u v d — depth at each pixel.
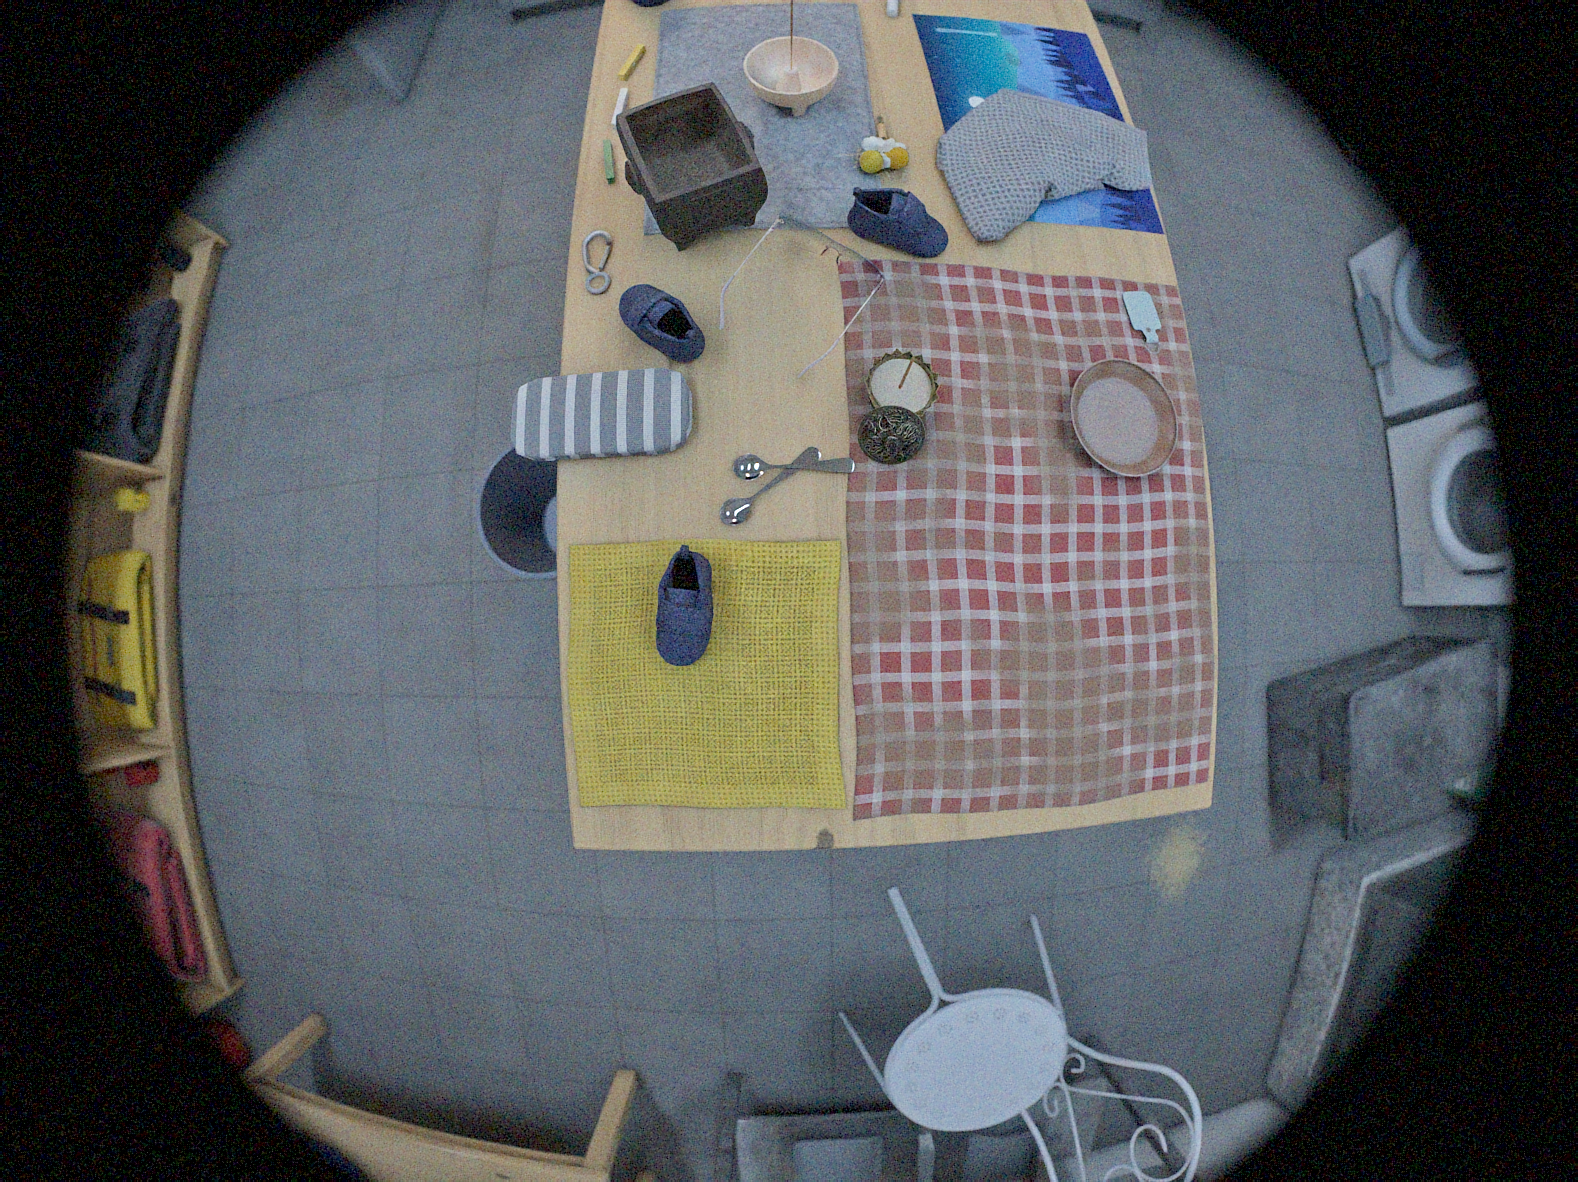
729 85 0.705
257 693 1.547
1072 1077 1.536
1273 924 1.541
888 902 1.543
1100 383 0.699
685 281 0.705
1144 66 1.573
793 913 1.543
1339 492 1.556
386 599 1.551
